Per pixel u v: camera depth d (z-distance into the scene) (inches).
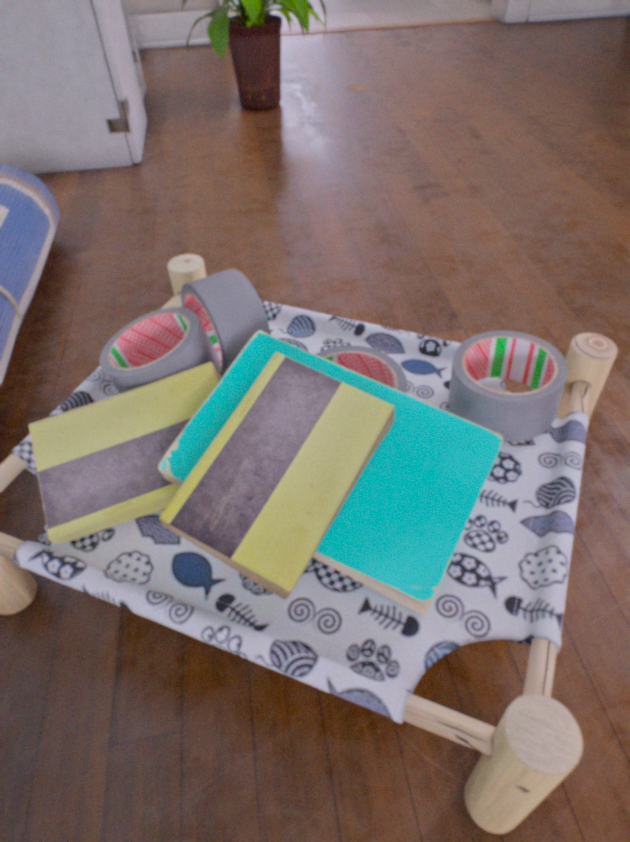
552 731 12.71
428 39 78.63
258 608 16.79
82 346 32.75
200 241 40.91
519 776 12.79
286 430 17.44
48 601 21.81
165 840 16.53
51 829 16.78
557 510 18.15
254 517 16.13
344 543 16.45
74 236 41.88
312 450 17.12
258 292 36.18
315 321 26.02
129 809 17.08
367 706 14.69
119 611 21.46
